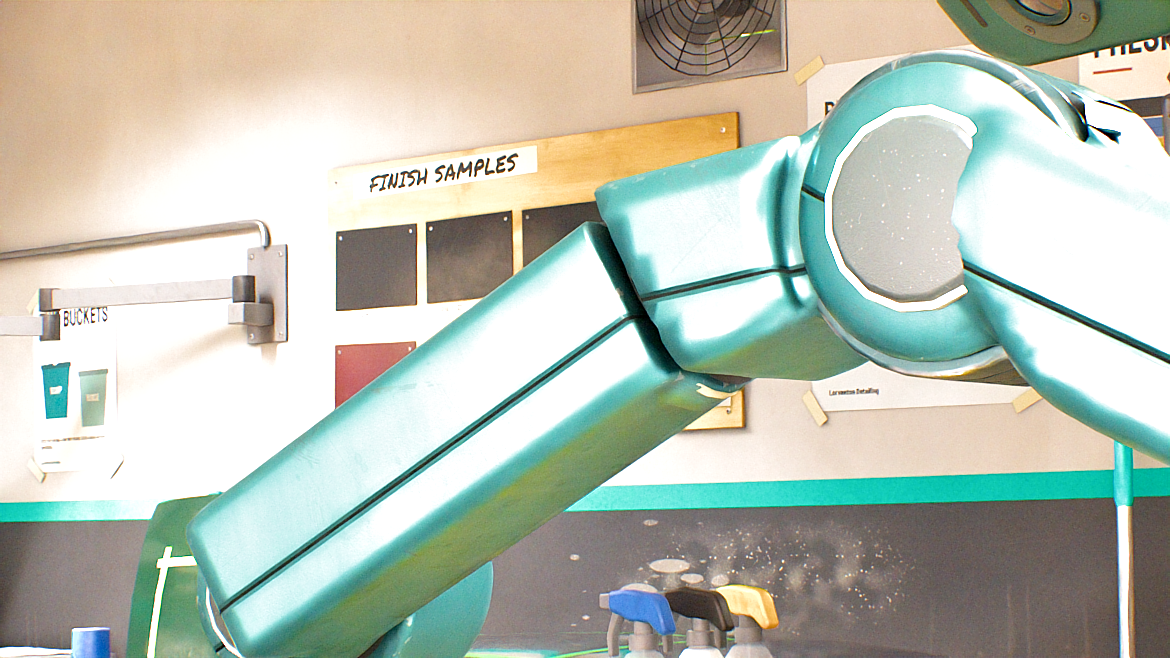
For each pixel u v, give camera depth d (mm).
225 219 5806
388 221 5464
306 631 590
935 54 512
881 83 514
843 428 4723
